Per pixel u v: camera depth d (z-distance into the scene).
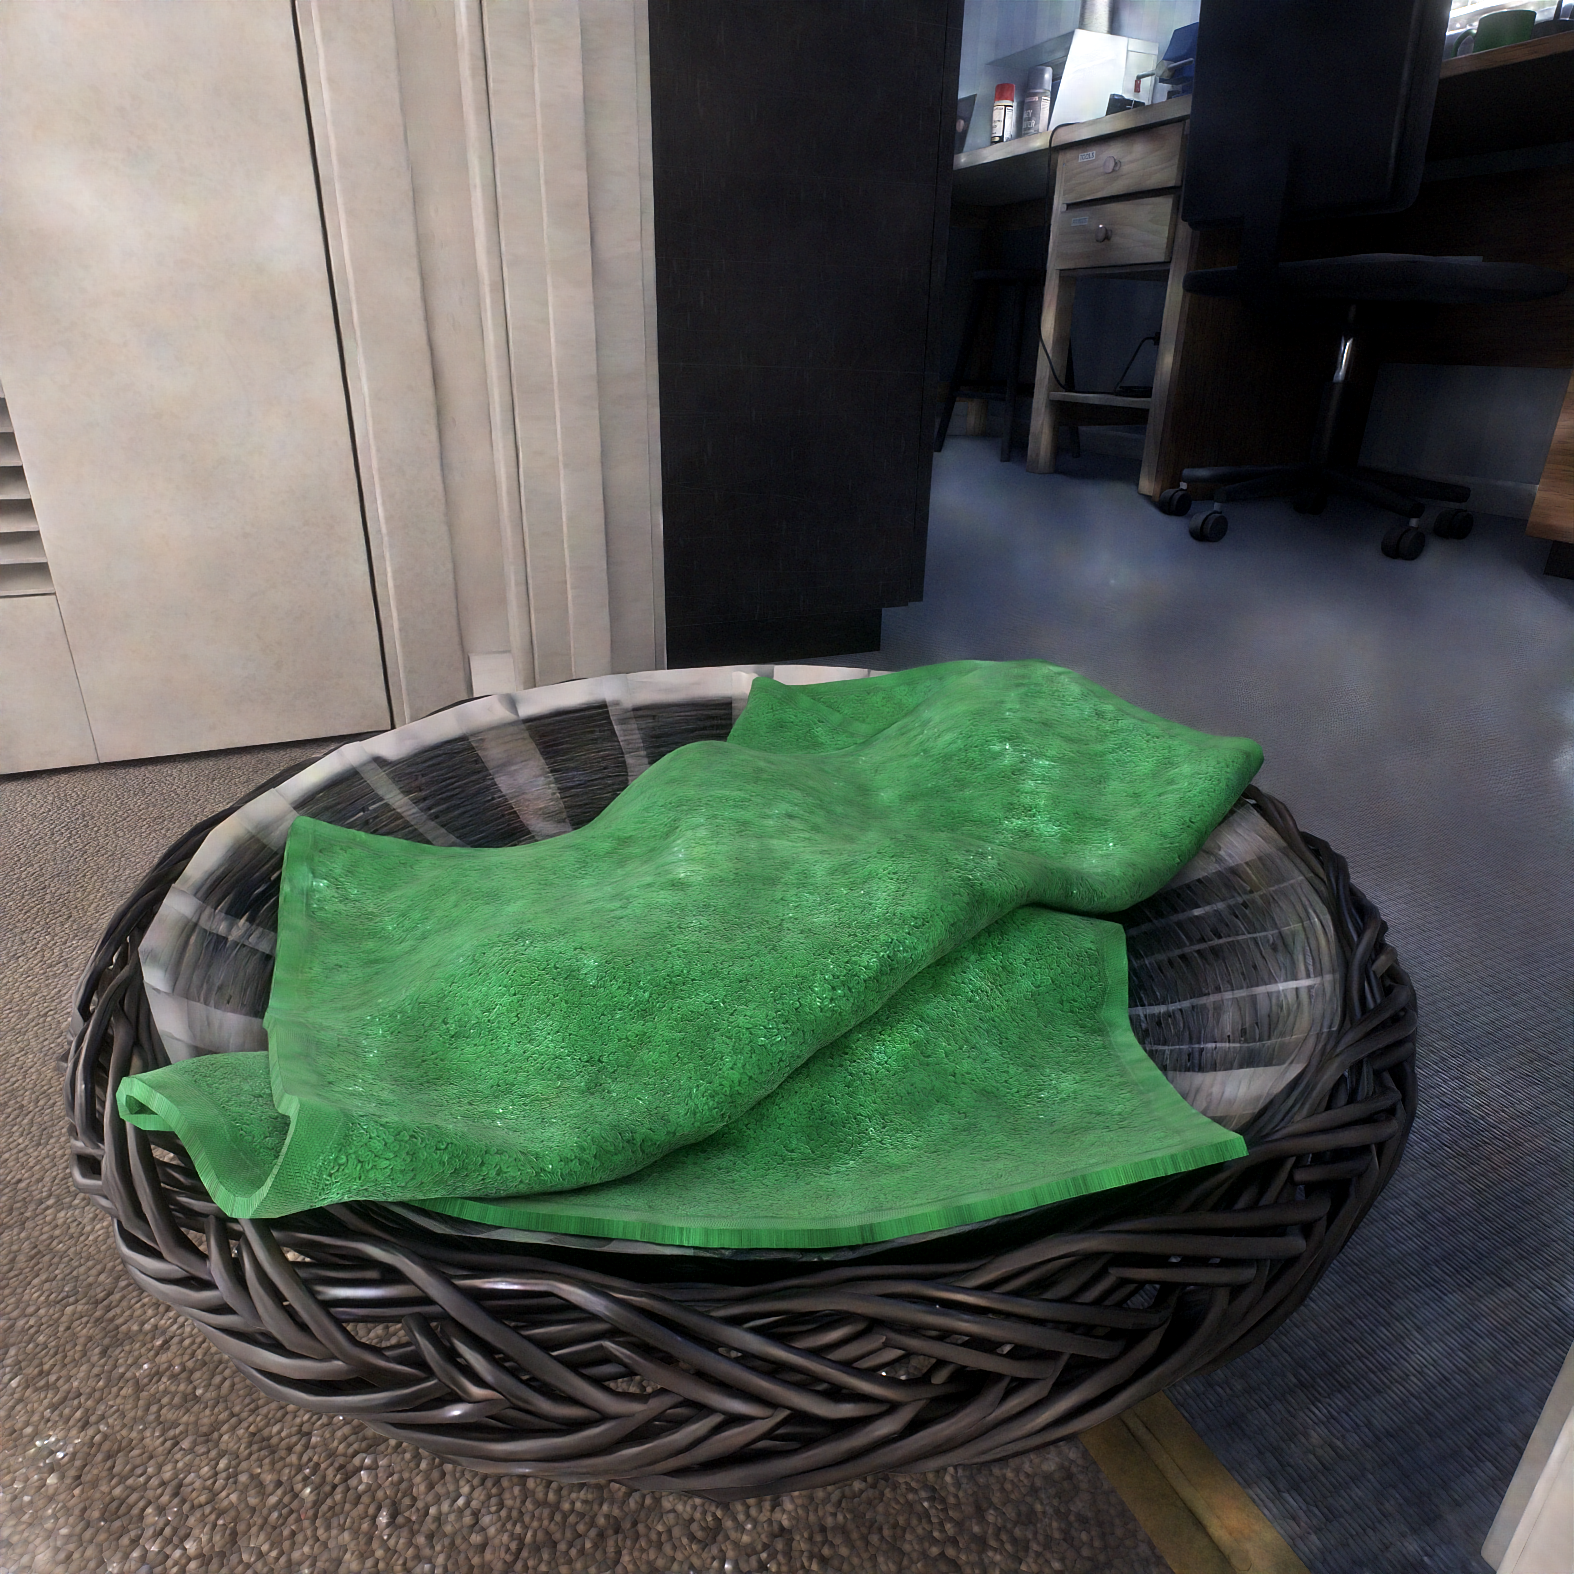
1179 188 2.241
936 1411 0.206
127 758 0.808
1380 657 1.190
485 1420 0.210
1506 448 2.253
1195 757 0.450
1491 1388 0.351
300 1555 0.295
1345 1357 0.361
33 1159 0.433
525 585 0.845
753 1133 0.288
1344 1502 0.315
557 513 0.826
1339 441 1.928
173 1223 0.236
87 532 0.744
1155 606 1.402
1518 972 0.588
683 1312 0.203
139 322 0.712
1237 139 1.718
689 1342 0.199
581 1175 0.252
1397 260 1.589
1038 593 1.460
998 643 1.212
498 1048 0.299
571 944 0.324
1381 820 0.775
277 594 0.809
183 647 0.796
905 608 1.361
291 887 0.395
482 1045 0.300
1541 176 2.048
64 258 0.684
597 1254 0.353
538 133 0.722
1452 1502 0.316
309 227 0.732
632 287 0.787
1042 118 2.796
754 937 0.324
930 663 1.130
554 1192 0.257
